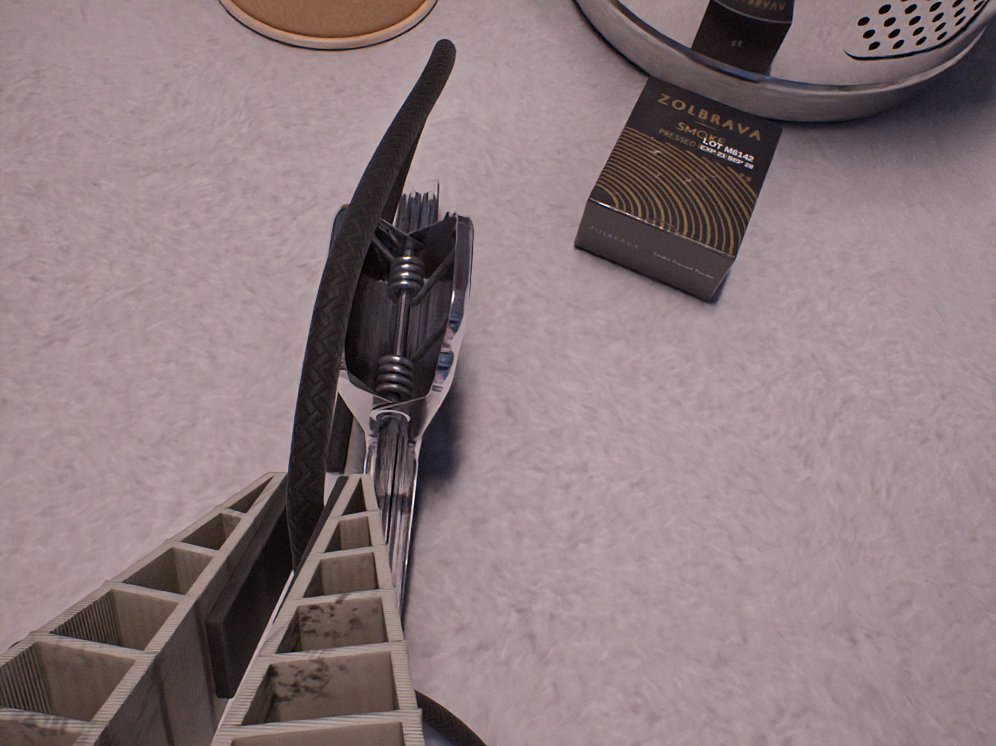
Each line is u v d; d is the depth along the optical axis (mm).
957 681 201
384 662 74
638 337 241
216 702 88
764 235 264
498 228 254
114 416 213
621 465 220
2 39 271
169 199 247
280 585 104
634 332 241
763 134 251
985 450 234
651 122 249
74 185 246
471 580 201
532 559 205
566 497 214
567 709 189
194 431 213
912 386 242
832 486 224
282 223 247
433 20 297
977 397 242
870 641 204
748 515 217
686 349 240
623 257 247
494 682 190
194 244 240
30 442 207
